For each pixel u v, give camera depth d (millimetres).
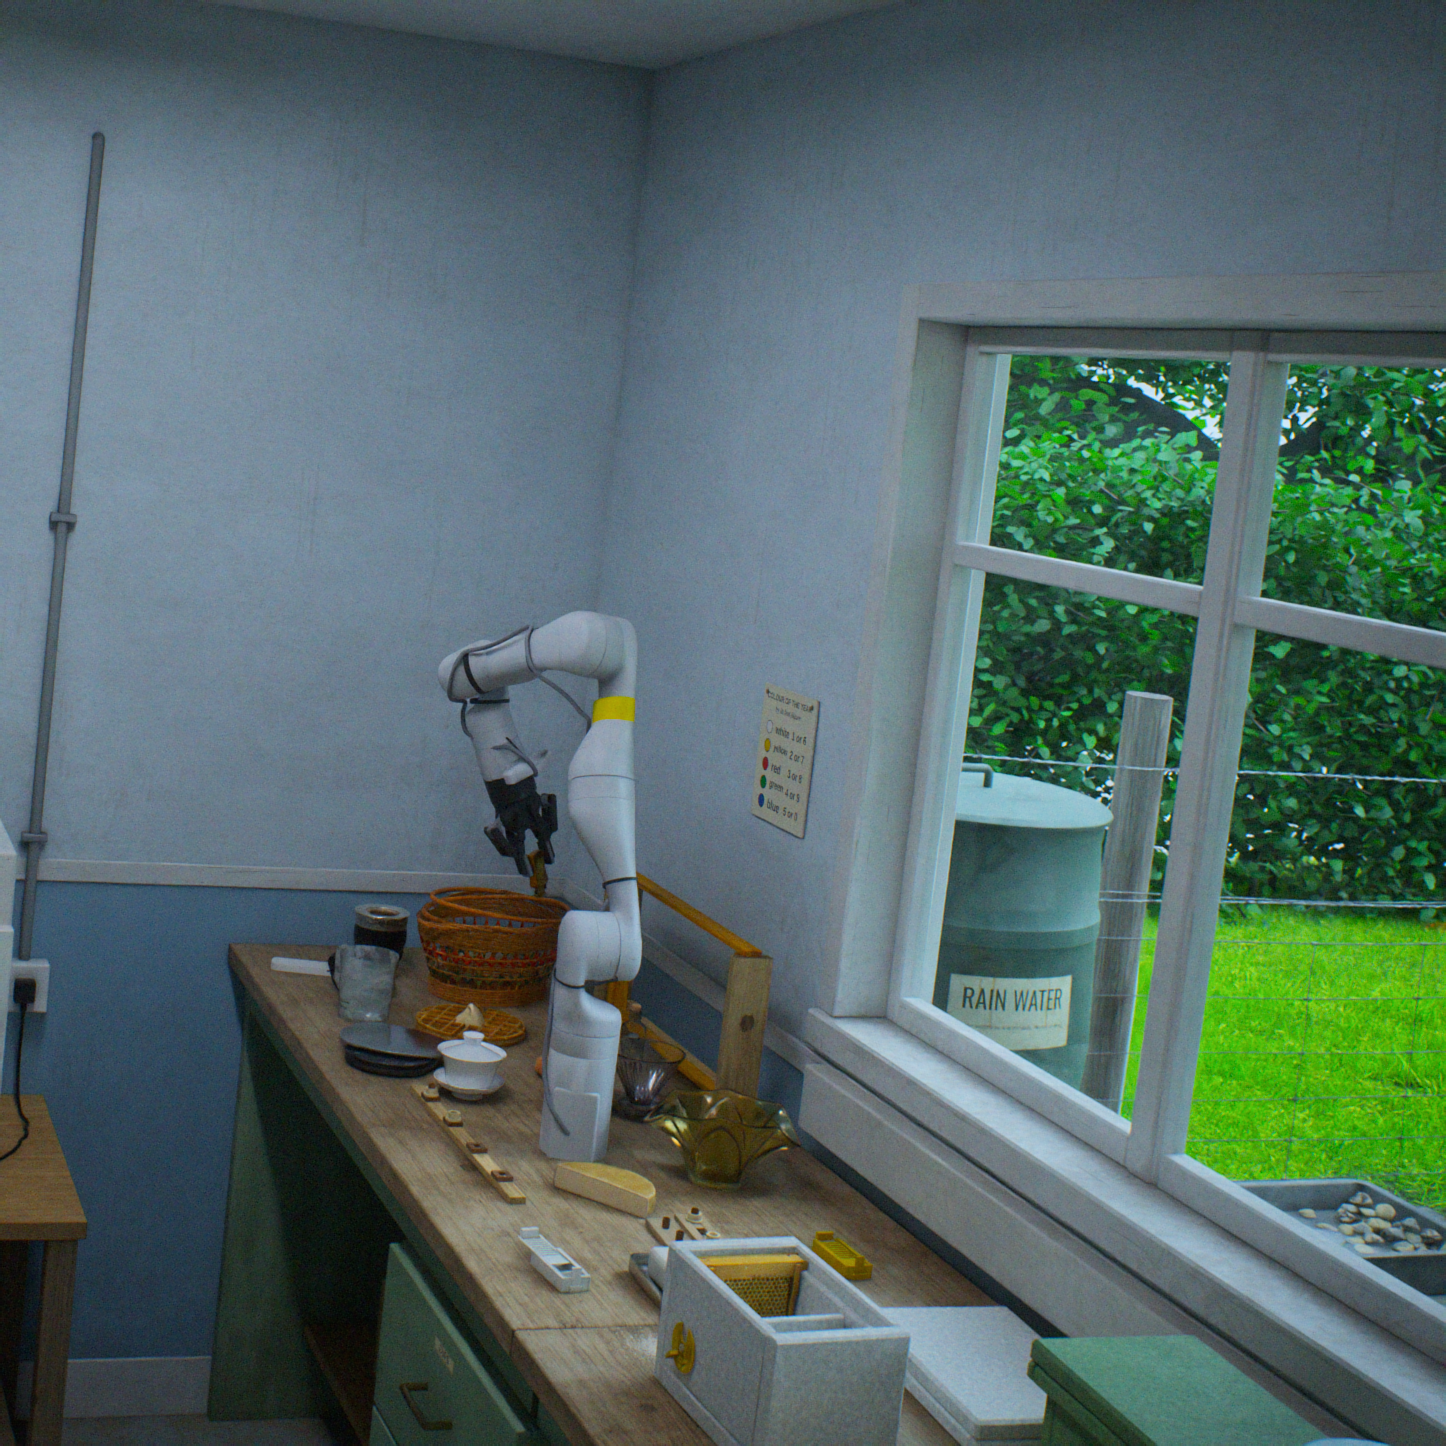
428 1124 2990
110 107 3630
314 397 3781
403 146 3781
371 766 3878
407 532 3854
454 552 3883
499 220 3845
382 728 3877
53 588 3659
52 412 3653
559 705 3970
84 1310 3825
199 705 3777
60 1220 3220
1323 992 7892
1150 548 8837
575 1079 2896
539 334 3888
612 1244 2626
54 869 3726
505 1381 2472
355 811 3878
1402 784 9467
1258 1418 1916
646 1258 2555
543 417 3906
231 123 3691
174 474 3723
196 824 3796
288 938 3865
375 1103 3055
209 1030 3840
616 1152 2955
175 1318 3875
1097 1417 1934
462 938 3554
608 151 3891
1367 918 9239
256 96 3699
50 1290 3234
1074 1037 3701
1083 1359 2010
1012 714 8772
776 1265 2246
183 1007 3822
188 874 3795
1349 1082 6755
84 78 3612
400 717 3885
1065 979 3665
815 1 3107
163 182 3668
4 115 3581
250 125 3701
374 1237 3934
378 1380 2842
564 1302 2441
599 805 2946
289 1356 3909
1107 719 8721
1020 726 9128
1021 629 8771
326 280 3766
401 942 3725
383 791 3889
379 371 3810
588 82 3867
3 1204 3257
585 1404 2194
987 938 3601
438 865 3933
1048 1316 2404
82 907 3752
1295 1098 4719
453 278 3831
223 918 3827
